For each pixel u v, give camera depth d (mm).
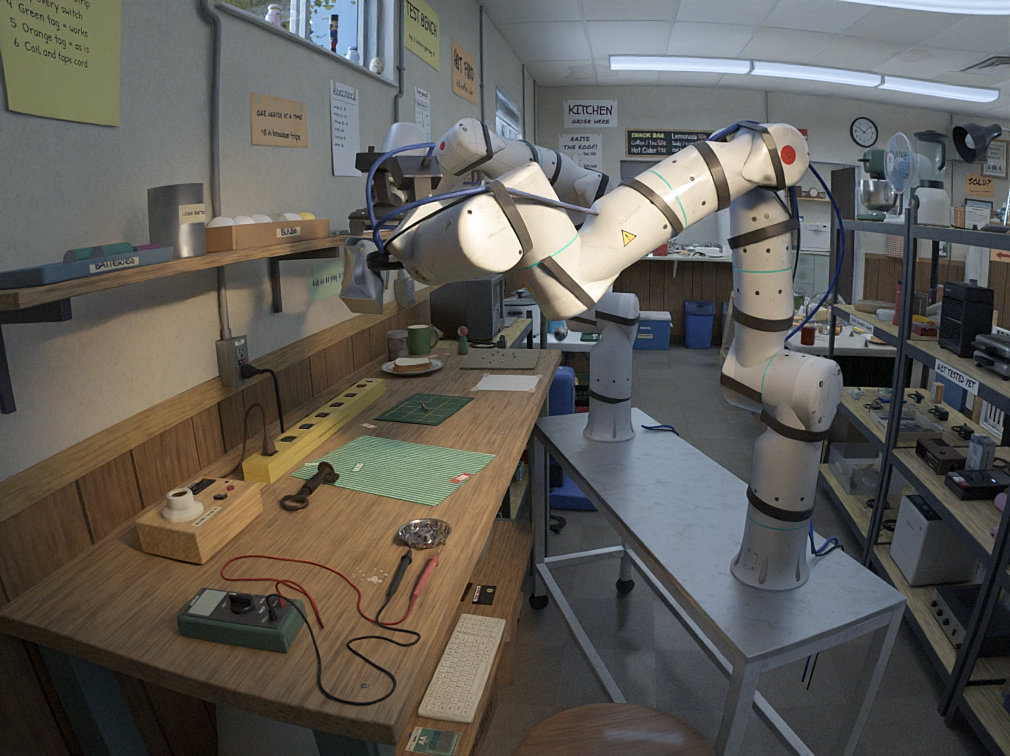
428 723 1381
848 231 6463
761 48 4328
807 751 1238
